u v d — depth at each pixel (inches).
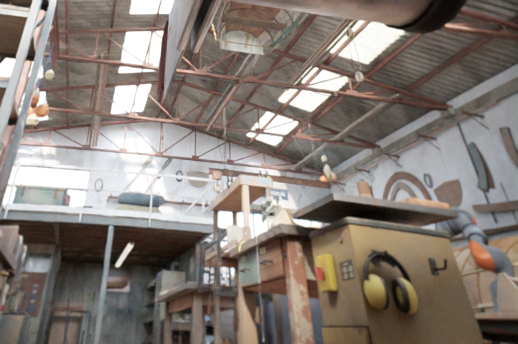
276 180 447.75
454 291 70.04
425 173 489.75
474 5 363.97
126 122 650.36
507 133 402.91
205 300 152.10
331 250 76.02
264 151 666.45
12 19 82.23
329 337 73.35
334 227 75.45
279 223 85.42
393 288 67.54
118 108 624.28
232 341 296.00
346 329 69.19
